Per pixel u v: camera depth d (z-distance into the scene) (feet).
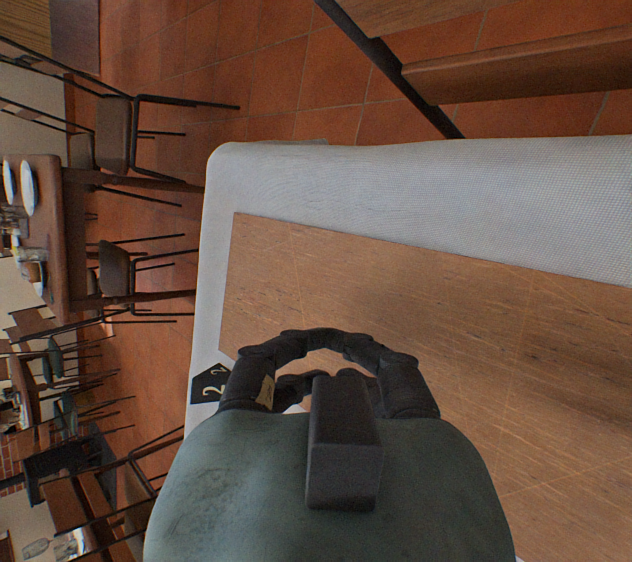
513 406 0.784
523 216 0.729
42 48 8.298
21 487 14.750
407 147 0.887
